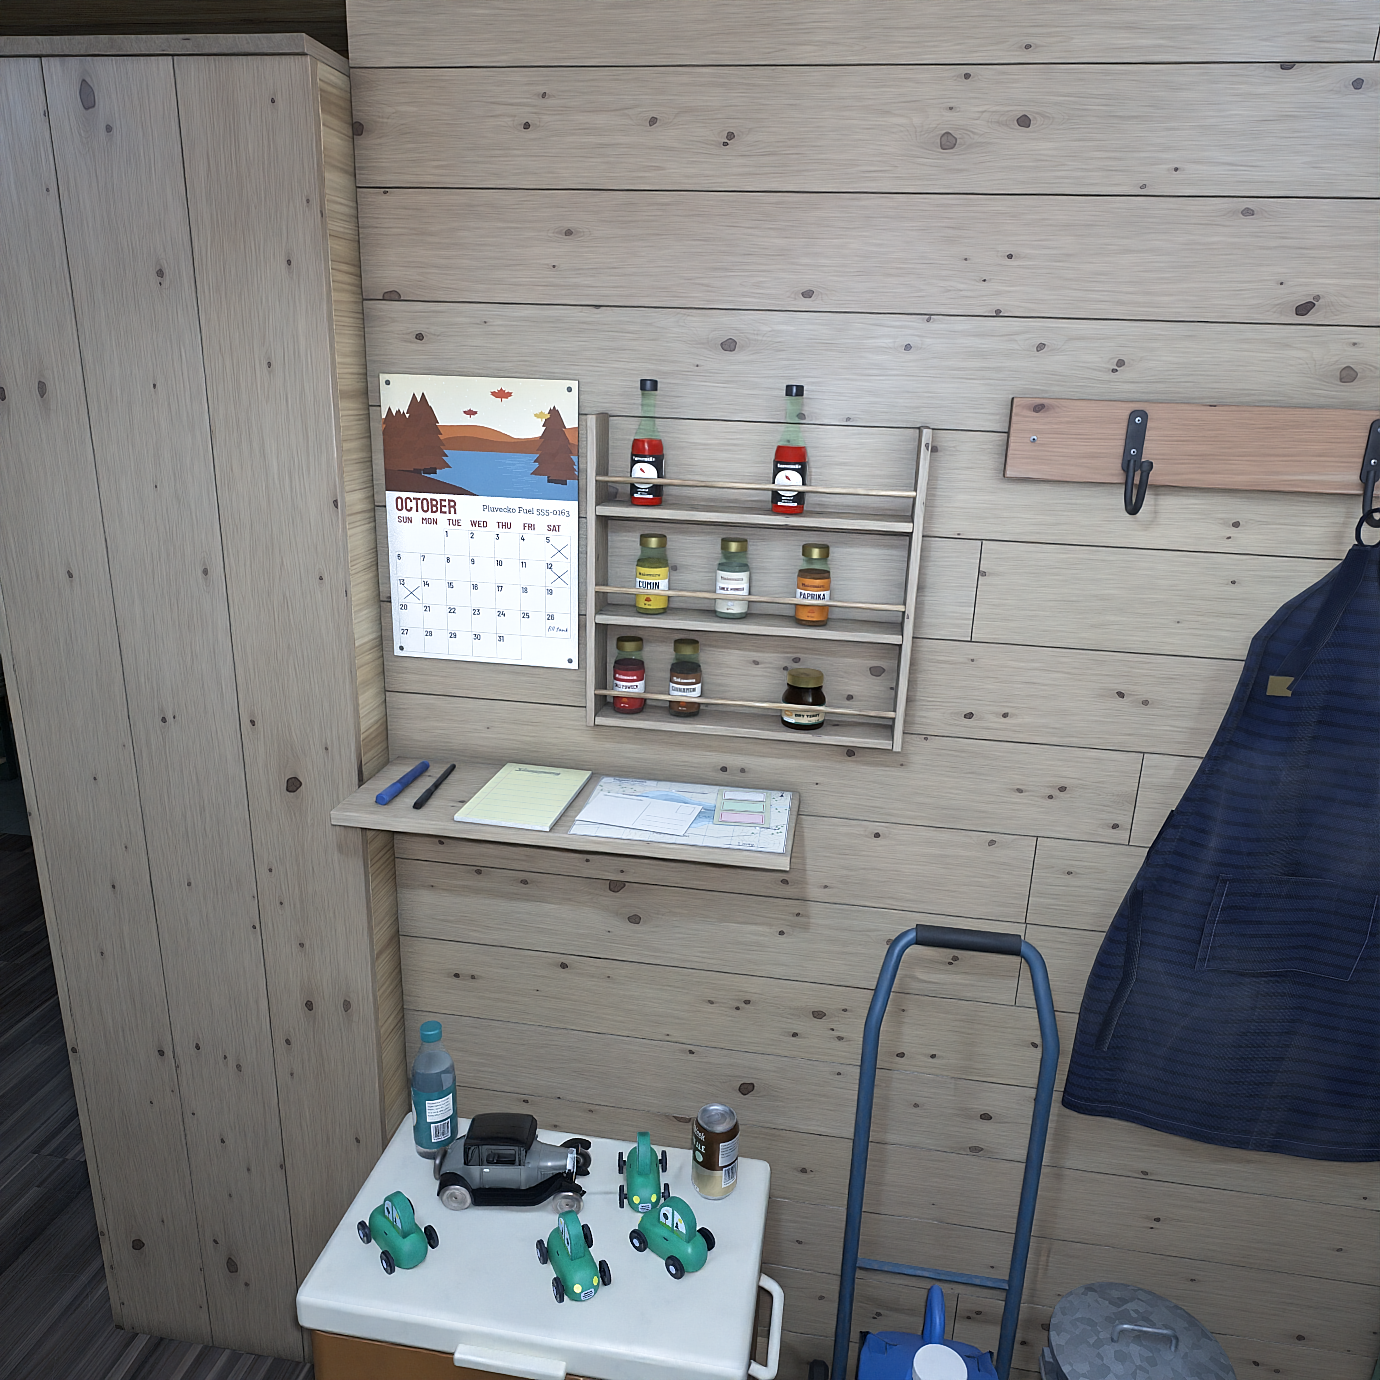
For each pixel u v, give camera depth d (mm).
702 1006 1637
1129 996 1451
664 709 1484
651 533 1410
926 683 1434
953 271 1281
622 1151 1567
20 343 1390
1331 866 1344
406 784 1469
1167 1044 1453
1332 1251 1589
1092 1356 1461
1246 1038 1440
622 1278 1350
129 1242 1843
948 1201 1670
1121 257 1248
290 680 1473
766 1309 1792
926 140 1245
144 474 1417
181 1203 1796
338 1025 1634
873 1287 1743
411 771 1496
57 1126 2404
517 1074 1731
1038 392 1305
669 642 1475
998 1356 1560
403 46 1305
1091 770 1433
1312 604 1255
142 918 1633
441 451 1442
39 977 2966
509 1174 1441
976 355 1304
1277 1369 1665
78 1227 2131
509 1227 1423
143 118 1281
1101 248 1249
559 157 1314
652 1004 1651
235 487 1402
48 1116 2434
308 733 1492
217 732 1515
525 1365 1264
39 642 1519
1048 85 1209
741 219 1302
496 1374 1301
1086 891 1485
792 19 1230
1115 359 1281
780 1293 1489
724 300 1332
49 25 2157
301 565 1419
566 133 1304
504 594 1487
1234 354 1259
